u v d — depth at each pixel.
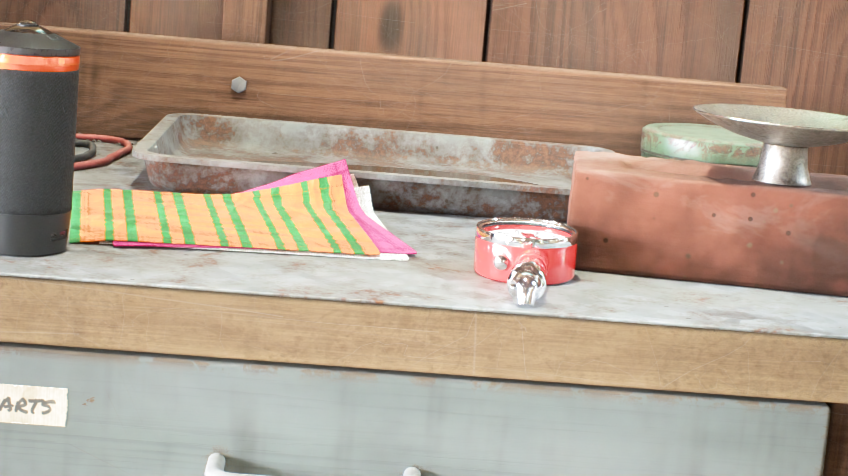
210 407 1.037
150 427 1.037
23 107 1.040
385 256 1.147
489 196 1.327
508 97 1.591
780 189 1.144
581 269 1.163
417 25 1.688
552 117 1.595
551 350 1.035
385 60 1.581
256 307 1.024
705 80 1.608
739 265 1.154
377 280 1.079
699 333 1.037
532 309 1.036
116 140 1.550
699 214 1.152
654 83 1.594
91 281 1.016
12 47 1.033
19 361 1.028
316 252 1.139
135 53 1.572
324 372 1.036
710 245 1.154
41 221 1.057
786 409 1.050
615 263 1.160
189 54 1.573
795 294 1.148
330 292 1.034
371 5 1.683
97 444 1.038
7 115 1.040
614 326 1.034
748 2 1.702
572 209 1.157
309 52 1.577
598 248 1.159
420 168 1.537
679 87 1.595
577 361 1.037
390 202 1.329
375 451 1.045
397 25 1.687
